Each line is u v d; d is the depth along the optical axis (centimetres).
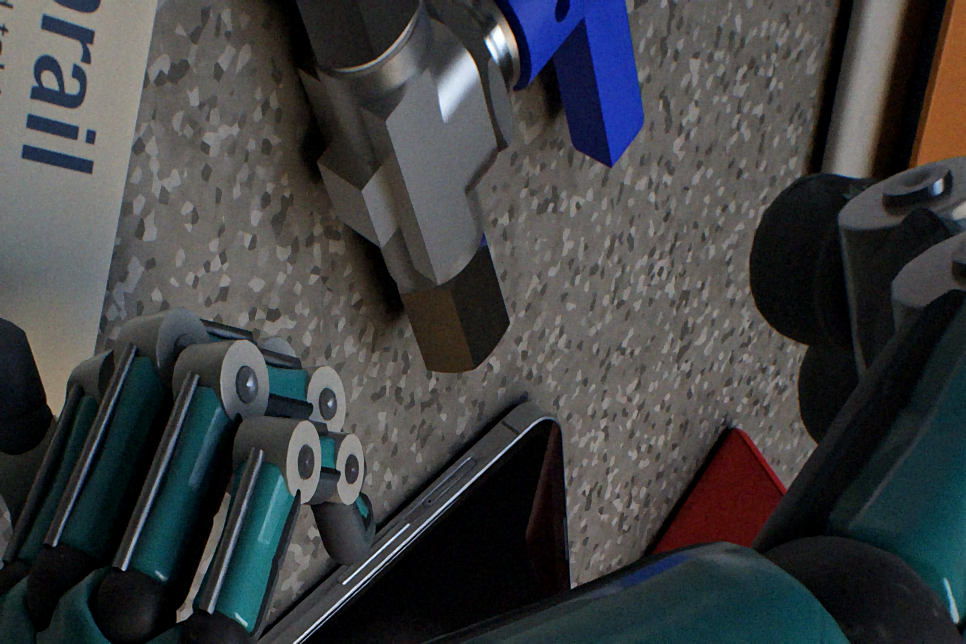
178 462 19.2
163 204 25.0
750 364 41.1
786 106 37.1
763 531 5.6
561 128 31.4
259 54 25.2
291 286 27.8
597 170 32.9
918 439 5.8
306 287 28.0
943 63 36.8
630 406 37.7
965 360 6.2
